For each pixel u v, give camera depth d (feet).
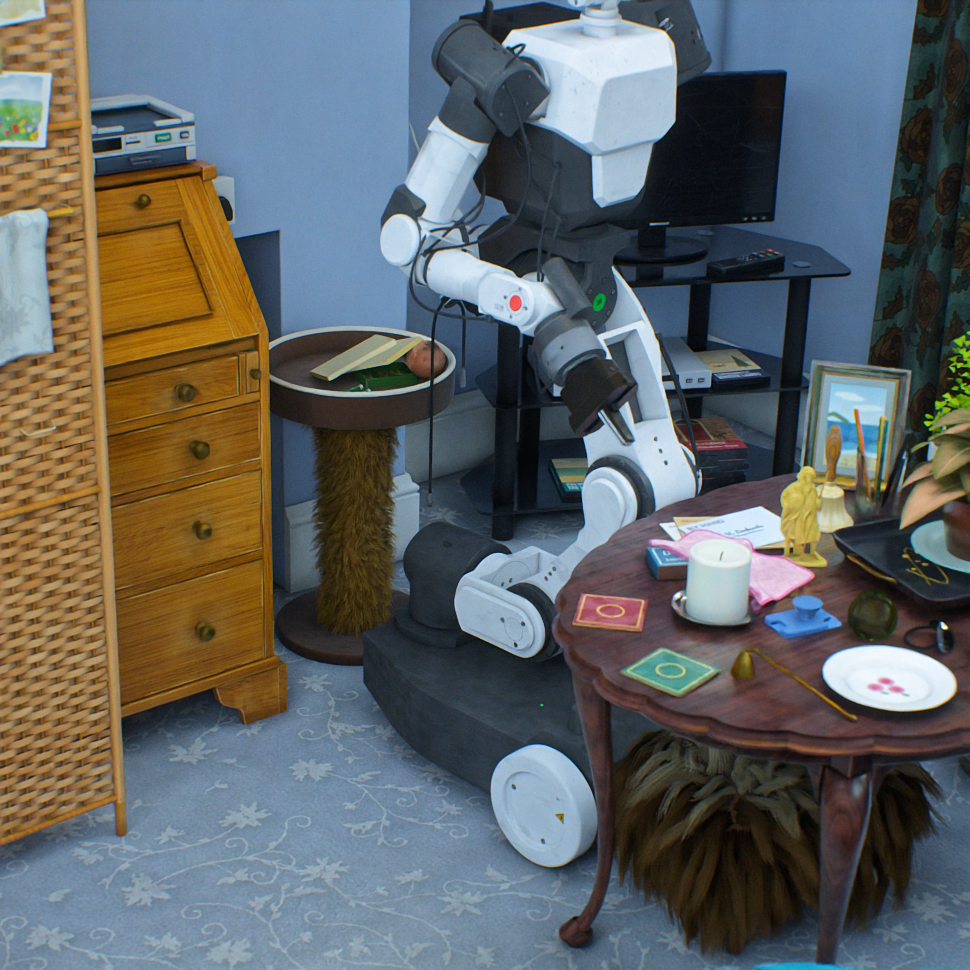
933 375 14.974
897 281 15.030
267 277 13.330
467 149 10.064
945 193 14.312
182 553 11.682
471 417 15.978
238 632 12.132
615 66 10.206
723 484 15.226
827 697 8.643
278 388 12.448
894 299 15.083
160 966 10.184
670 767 10.250
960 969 10.328
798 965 6.695
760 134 14.666
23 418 10.001
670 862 10.423
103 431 10.291
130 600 11.564
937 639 9.158
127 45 11.970
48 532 10.301
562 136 10.276
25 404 9.983
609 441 10.919
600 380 9.517
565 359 9.582
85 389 10.171
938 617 9.359
